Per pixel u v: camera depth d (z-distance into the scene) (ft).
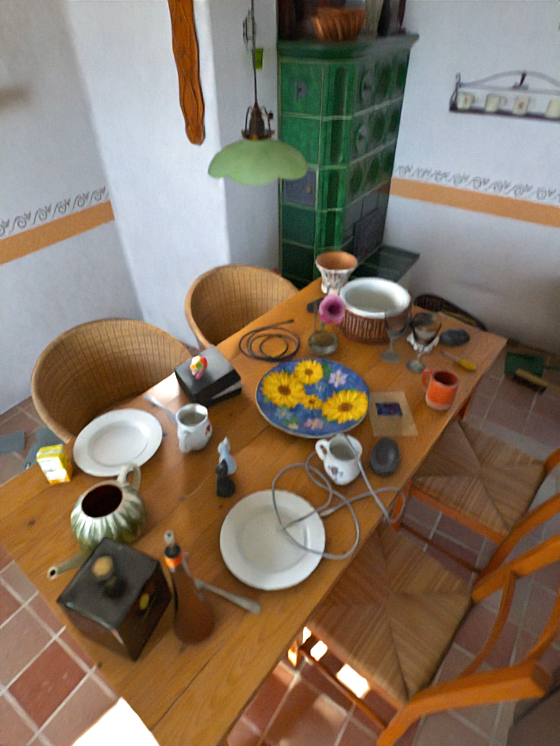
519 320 9.475
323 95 6.811
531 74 7.217
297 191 7.970
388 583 4.308
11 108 6.560
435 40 7.721
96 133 7.753
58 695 4.849
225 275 6.845
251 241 8.008
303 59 6.720
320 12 6.253
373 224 9.211
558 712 3.289
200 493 3.863
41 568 3.366
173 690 2.764
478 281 9.532
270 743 4.523
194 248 7.988
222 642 2.968
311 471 4.032
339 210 8.007
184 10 5.597
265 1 6.253
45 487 3.926
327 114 6.989
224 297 6.994
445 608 4.099
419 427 4.431
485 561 5.952
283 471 4.017
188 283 8.628
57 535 3.573
